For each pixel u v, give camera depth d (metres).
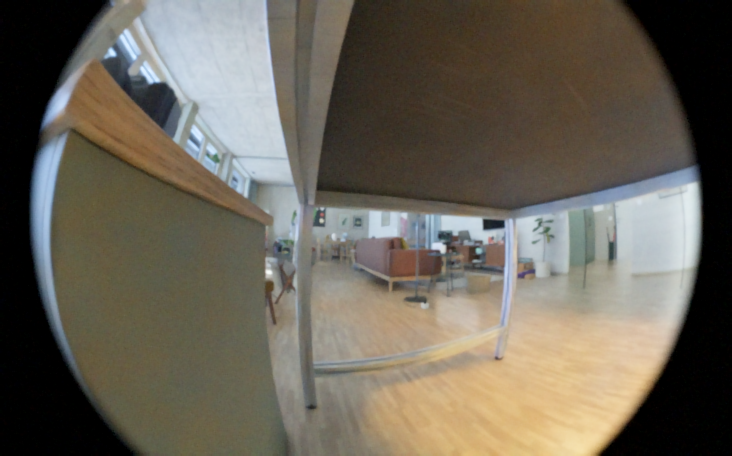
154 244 0.089
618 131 0.136
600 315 0.760
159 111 0.104
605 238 2.931
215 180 0.168
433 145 0.328
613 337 0.430
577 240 3.153
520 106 0.187
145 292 0.072
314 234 8.831
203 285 0.159
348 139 0.321
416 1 0.090
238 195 0.240
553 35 0.075
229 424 0.116
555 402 0.309
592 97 0.115
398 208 0.727
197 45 1.453
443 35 0.119
